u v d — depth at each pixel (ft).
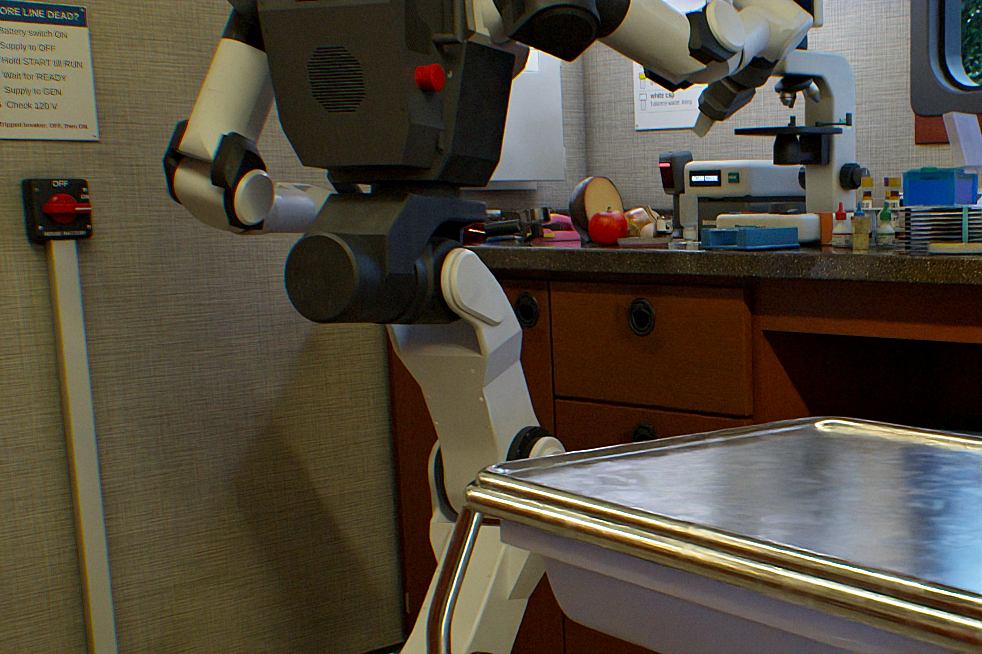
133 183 8.326
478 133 6.453
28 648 8.143
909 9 9.034
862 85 9.333
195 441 8.782
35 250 7.948
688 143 10.310
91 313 8.219
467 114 6.343
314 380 9.367
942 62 9.060
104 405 8.331
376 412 9.757
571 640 8.944
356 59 6.005
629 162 10.689
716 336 7.840
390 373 9.772
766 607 3.022
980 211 7.354
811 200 8.713
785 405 7.956
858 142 9.418
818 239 8.234
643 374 8.220
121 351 8.374
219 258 8.778
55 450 8.144
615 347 8.325
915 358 8.882
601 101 10.770
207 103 6.569
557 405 8.701
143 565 8.610
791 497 3.561
